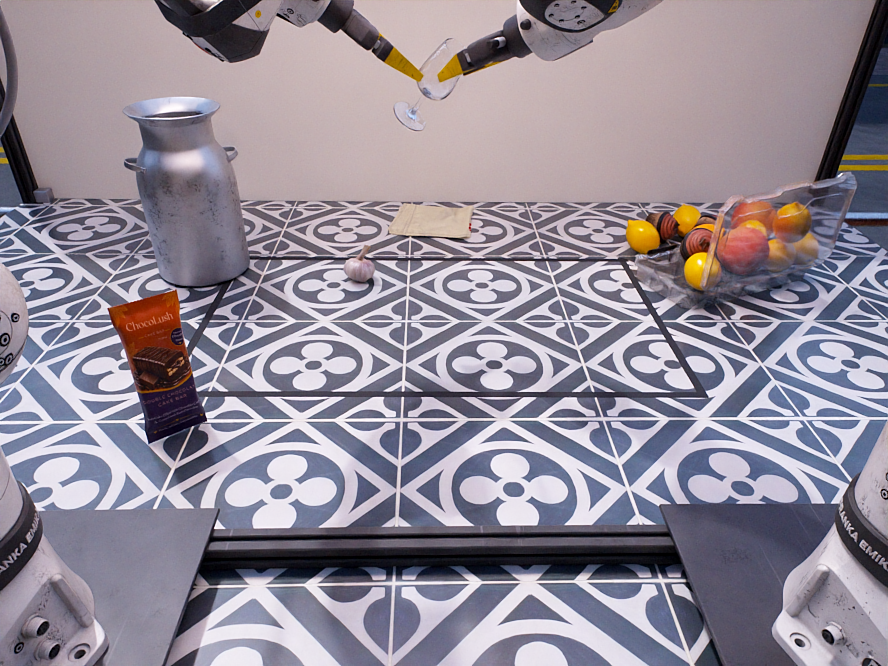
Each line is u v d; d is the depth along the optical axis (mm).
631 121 1498
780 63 1441
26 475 795
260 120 1475
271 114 1468
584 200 1597
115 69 1411
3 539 493
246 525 733
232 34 687
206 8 659
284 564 681
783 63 1441
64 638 557
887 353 1052
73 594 552
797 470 822
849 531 536
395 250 1352
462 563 688
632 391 955
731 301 1189
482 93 1456
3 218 1454
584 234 1436
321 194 1571
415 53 1408
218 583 669
